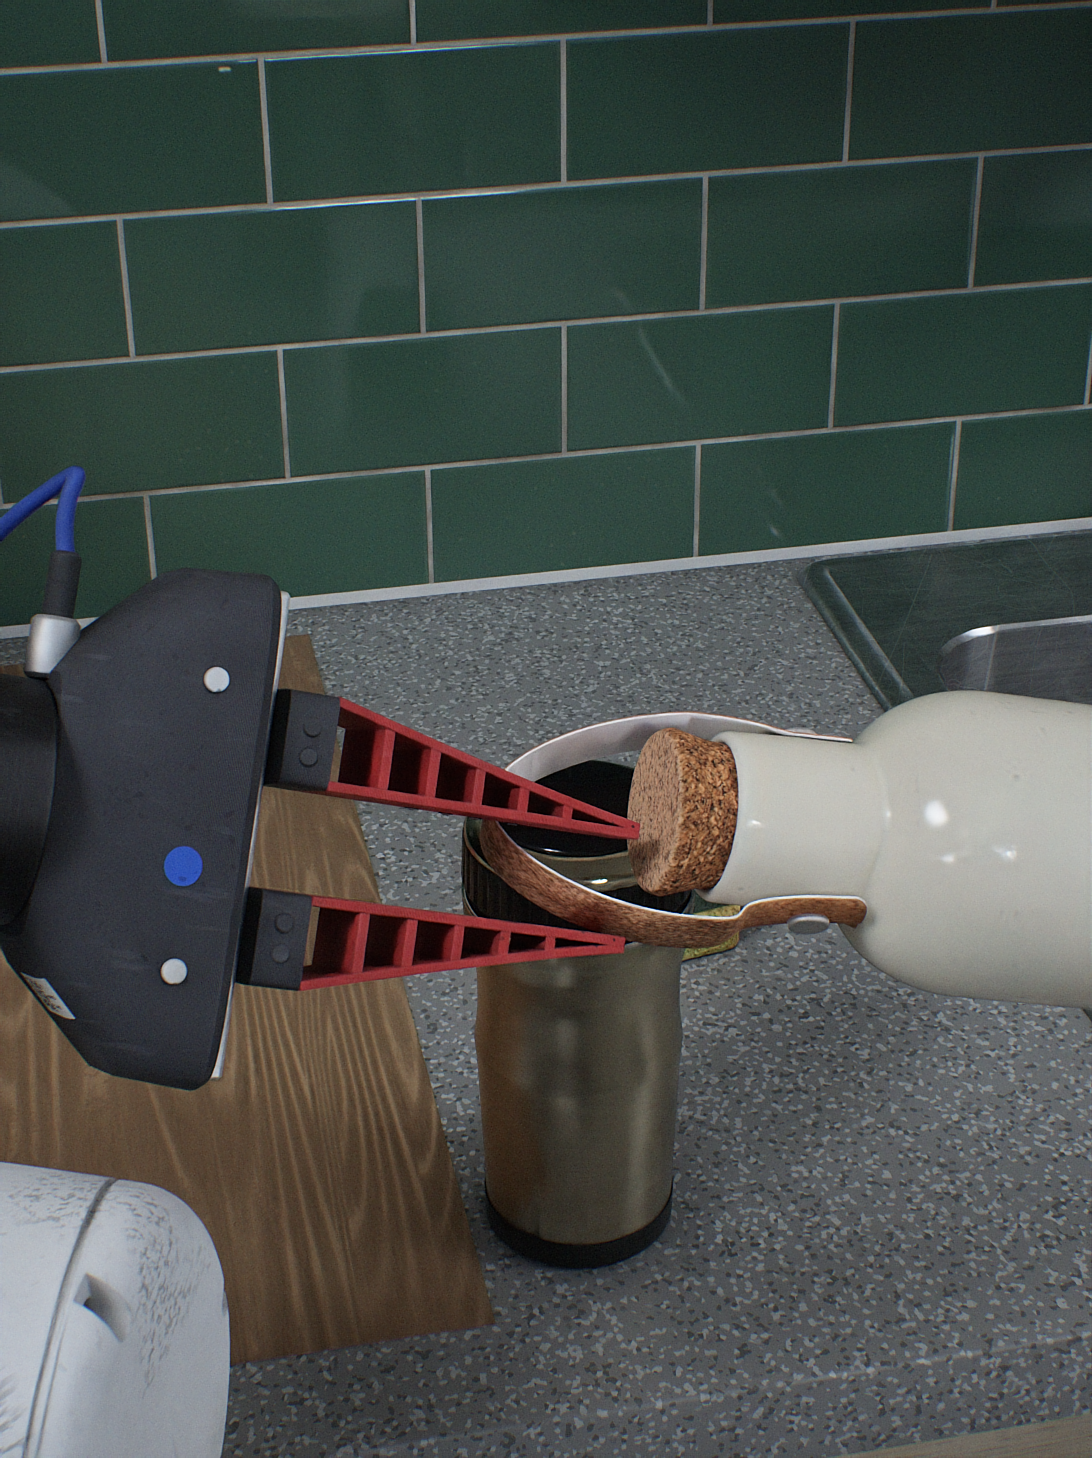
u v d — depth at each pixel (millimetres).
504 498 1334
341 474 1307
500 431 1313
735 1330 859
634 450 1335
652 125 1247
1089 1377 867
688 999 1026
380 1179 928
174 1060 540
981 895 603
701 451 1344
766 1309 868
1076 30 1269
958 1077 980
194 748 541
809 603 1337
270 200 1226
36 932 528
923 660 1275
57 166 1196
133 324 1243
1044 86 1280
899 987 1032
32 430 1259
